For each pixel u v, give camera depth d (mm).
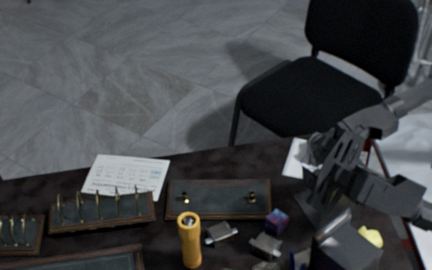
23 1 3878
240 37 3394
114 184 1656
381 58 2236
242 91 2391
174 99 3059
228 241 1489
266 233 1506
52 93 3171
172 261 1469
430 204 1000
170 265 1461
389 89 2271
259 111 2271
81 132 2941
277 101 2266
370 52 2272
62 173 1701
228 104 3003
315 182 1083
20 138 2947
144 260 1477
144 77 3202
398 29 2116
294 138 1728
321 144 1091
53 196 1643
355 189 966
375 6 2173
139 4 3722
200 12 3605
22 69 3344
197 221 1342
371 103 2224
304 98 2262
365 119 1228
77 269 1453
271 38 3369
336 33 2353
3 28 3667
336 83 2312
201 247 1491
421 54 3190
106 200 1568
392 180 989
